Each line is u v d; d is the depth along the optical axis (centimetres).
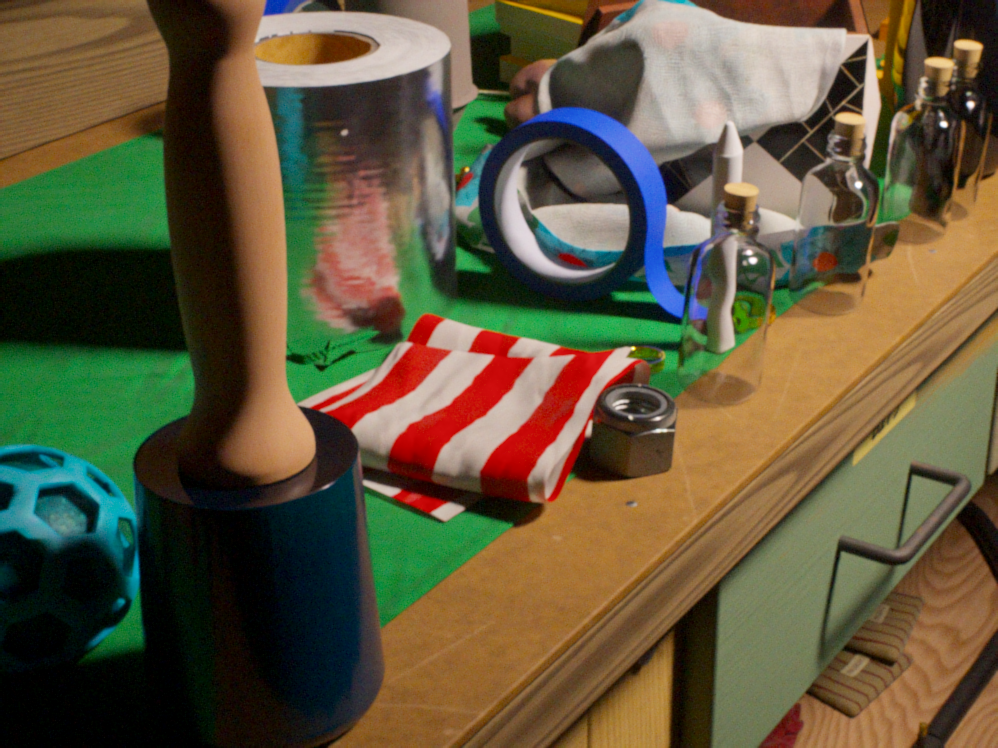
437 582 67.6
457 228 99.7
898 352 88.2
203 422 55.3
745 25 95.5
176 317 90.7
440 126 85.3
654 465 75.0
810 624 93.3
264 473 55.1
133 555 65.1
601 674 67.7
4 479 60.9
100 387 83.4
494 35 140.5
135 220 103.6
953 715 162.5
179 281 53.4
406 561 69.0
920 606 177.6
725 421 79.7
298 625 55.9
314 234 83.3
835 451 83.9
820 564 92.3
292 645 56.1
